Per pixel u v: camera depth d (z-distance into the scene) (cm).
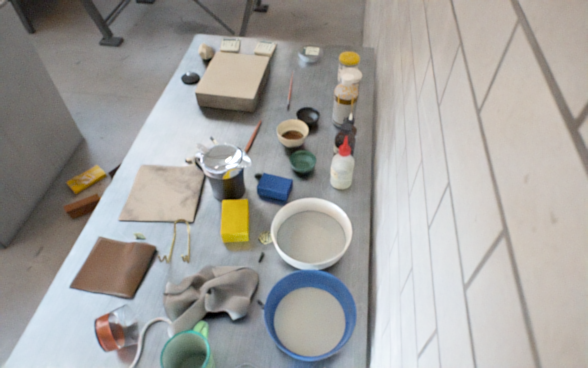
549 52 23.1
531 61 25.2
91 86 289.3
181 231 104.0
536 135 23.6
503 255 26.3
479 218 31.2
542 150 22.7
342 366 82.9
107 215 107.0
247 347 85.2
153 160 120.3
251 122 131.9
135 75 298.6
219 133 128.3
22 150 205.6
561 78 21.5
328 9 368.4
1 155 193.0
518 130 26.0
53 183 229.8
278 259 99.0
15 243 203.8
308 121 131.9
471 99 36.2
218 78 137.3
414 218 55.3
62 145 235.1
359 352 84.8
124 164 119.1
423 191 51.5
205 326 80.8
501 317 25.7
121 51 319.4
